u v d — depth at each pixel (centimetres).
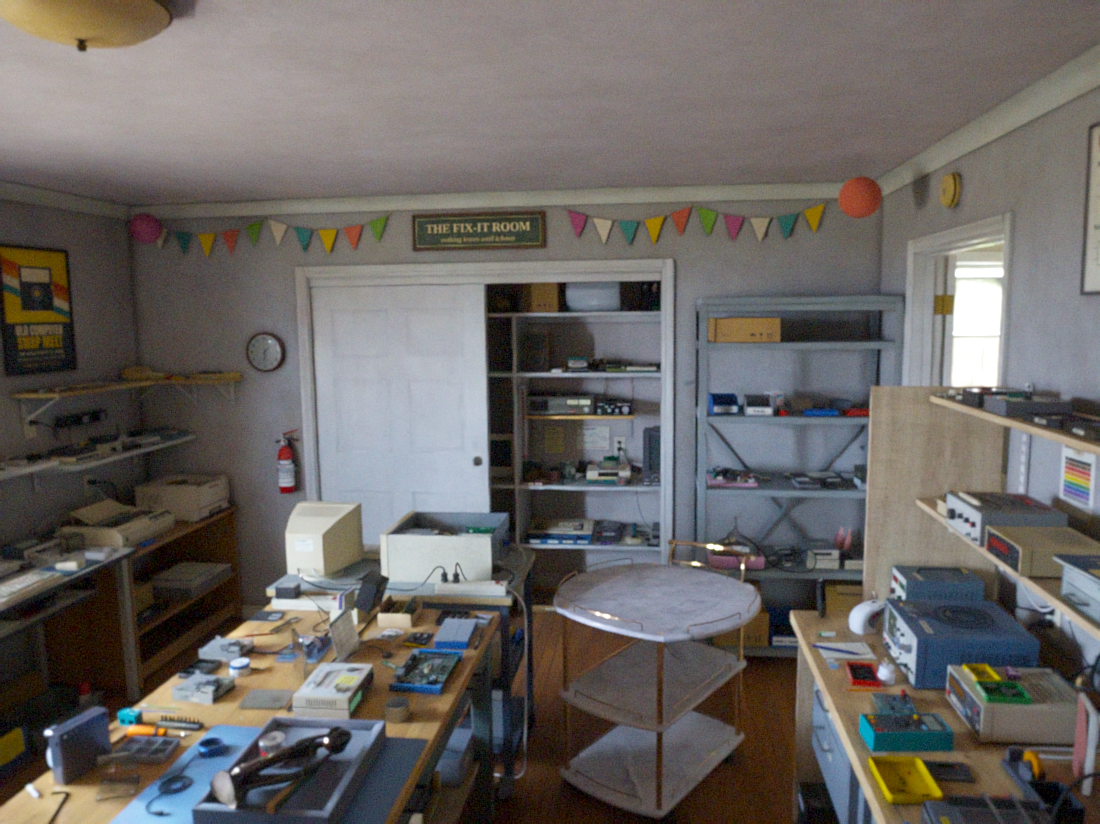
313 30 176.4
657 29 179.1
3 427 360.2
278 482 455.8
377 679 224.8
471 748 273.5
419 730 196.7
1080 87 205.9
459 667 232.2
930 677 208.2
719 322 370.0
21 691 349.6
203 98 229.2
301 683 222.5
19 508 369.6
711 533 427.9
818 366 410.0
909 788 165.5
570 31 179.9
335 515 300.7
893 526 259.2
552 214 417.4
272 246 438.7
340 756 179.0
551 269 419.9
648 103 243.3
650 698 284.4
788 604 427.4
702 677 300.3
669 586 307.7
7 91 216.0
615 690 290.9
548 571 522.4
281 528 459.1
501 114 254.8
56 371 391.1
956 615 222.3
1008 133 252.0
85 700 352.4
